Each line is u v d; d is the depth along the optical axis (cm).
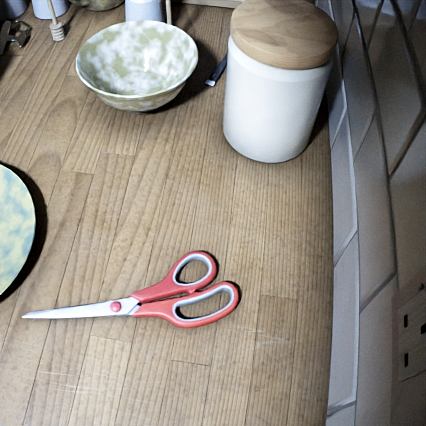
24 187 50.0
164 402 39.3
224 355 40.9
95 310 43.5
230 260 45.6
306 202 48.0
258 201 48.7
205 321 41.6
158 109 56.7
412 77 26.4
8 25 66.1
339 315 38.7
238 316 42.6
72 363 41.9
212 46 62.2
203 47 62.2
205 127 54.6
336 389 35.4
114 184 51.6
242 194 49.3
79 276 46.3
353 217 38.5
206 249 46.5
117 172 52.4
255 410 38.0
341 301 38.8
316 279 43.6
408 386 20.1
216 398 39.0
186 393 39.5
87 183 52.0
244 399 38.7
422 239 23.5
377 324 28.8
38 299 45.5
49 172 53.4
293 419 37.2
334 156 48.2
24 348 43.0
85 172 52.9
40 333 43.7
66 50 64.8
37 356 42.5
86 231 48.9
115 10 68.9
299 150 49.8
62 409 39.7
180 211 49.0
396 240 27.6
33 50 65.7
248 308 42.9
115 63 58.3
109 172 52.5
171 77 57.1
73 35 66.5
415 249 24.3
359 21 40.3
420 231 23.9
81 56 53.8
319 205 47.7
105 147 54.4
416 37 25.5
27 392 40.8
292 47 37.7
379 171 32.5
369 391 27.7
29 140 56.3
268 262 45.1
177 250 46.7
